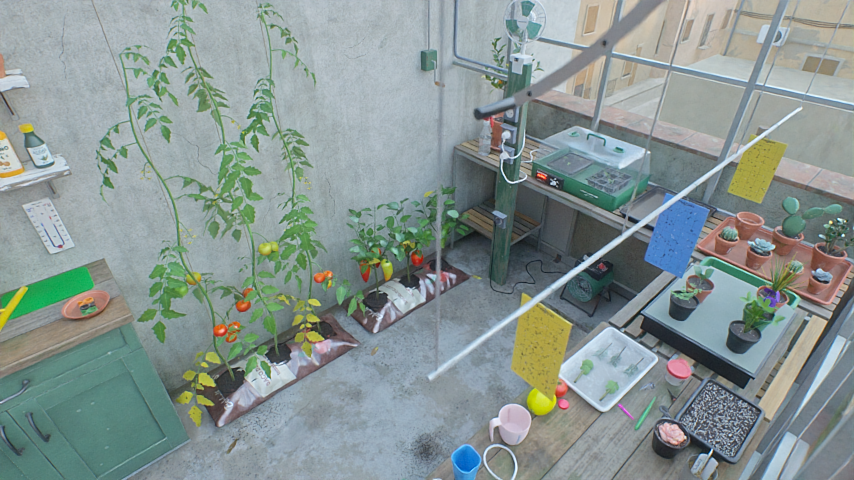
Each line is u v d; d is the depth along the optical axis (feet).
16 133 4.990
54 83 5.016
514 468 4.057
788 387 4.797
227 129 6.483
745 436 4.155
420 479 6.569
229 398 7.268
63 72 5.029
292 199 6.743
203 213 6.775
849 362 3.777
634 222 7.308
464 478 3.762
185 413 7.379
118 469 6.119
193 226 6.760
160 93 4.883
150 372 5.822
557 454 4.167
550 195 8.217
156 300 5.777
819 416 7.492
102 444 5.832
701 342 4.908
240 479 6.535
